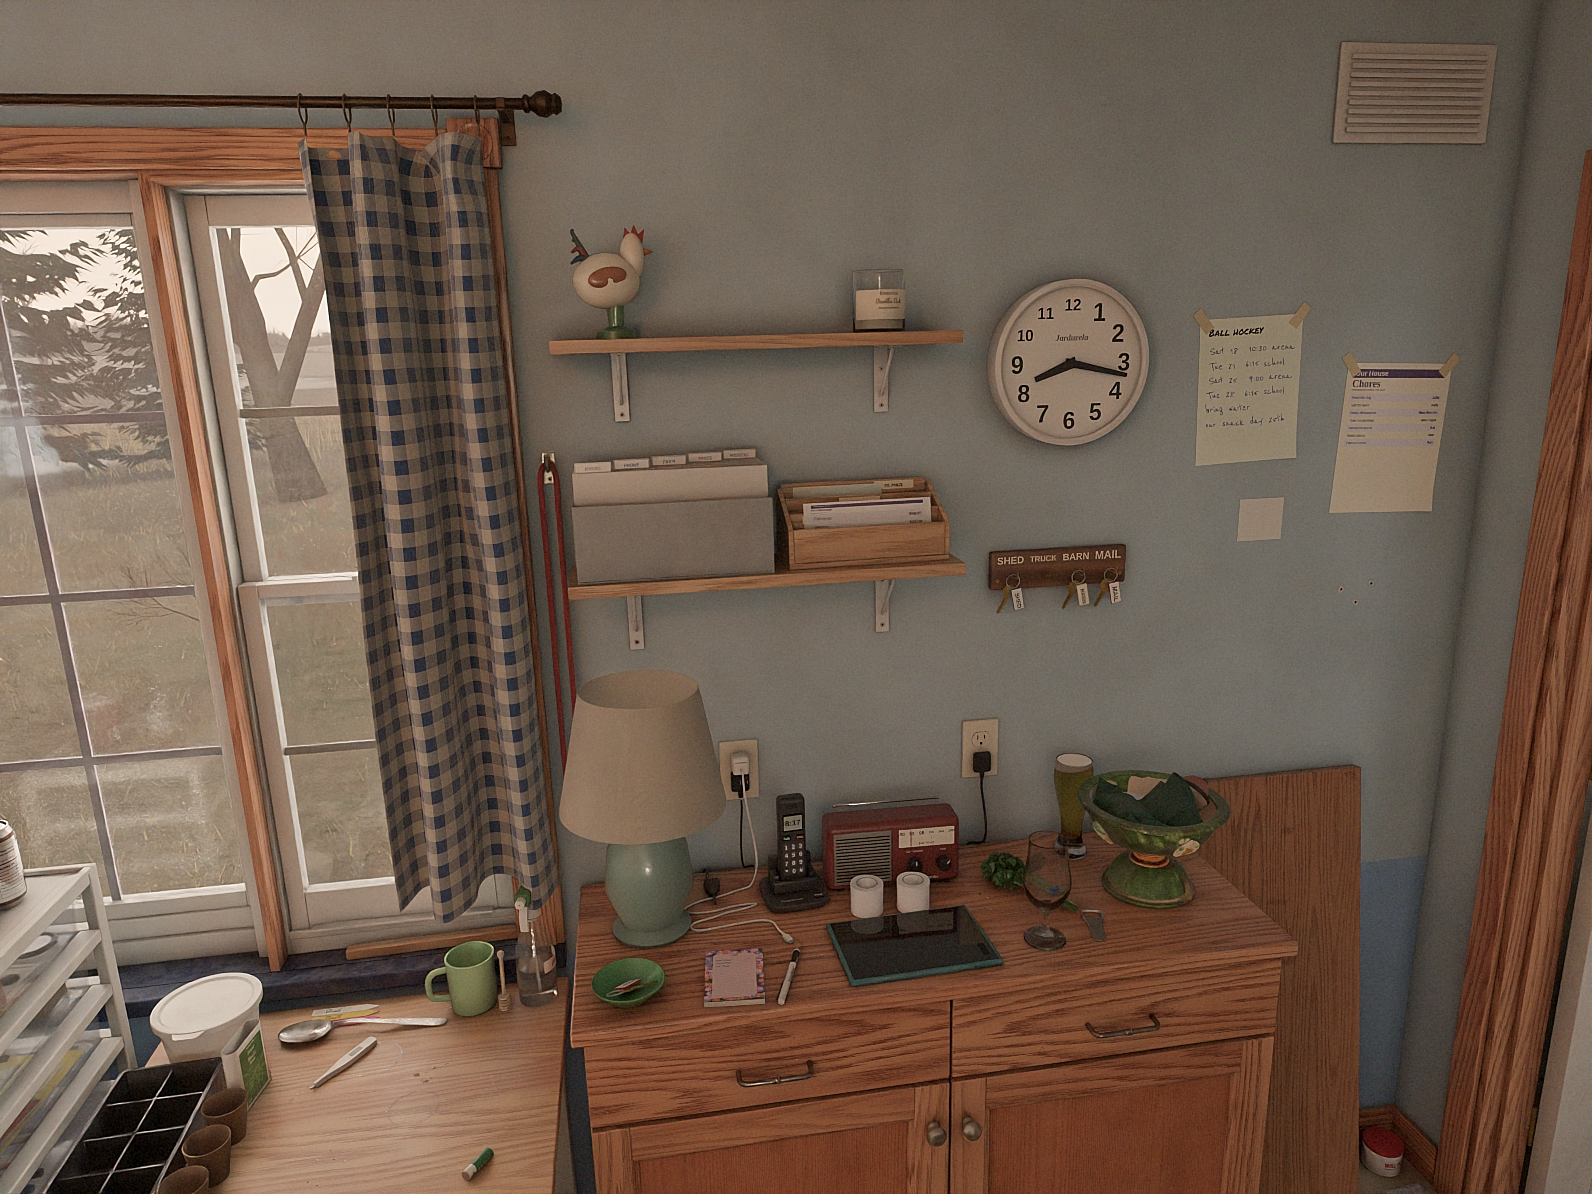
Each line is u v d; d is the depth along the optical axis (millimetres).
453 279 1491
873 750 1917
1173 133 1742
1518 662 1909
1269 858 2061
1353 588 2005
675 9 1574
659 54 1585
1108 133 1724
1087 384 1785
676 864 1649
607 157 1607
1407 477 1967
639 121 1602
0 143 1456
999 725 1948
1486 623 1994
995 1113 1644
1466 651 2046
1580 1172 2101
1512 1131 2093
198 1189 1334
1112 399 1799
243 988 1703
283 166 1523
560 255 1628
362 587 1612
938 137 1681
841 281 1709
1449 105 1799
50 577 1712
